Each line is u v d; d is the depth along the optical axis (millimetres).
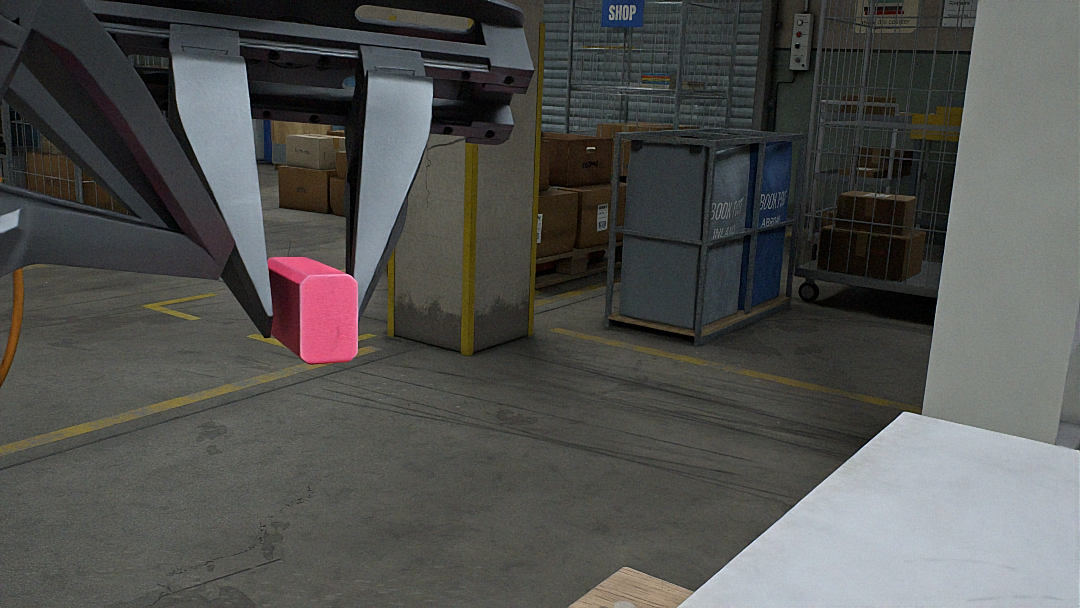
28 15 123
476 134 339
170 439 2678
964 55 6336
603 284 4904
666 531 2254
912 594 547
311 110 318
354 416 2912
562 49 8064
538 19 3589
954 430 814
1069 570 582
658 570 2074
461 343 3580
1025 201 2072
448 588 1967
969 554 597
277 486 2408
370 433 2782
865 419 3071
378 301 4356
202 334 3716
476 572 2034
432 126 332
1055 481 715
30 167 5264
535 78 3633
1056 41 1991
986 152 2101
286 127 9333
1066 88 1994
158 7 285
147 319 3897
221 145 260
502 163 3557
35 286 4372
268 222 6390
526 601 1930
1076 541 620
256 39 293
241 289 263
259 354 3492
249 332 3770
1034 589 558
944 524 637
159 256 209
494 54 319
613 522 2289
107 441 2646
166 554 2056
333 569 2023
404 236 3666
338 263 5157
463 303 3543
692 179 3777
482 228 3525
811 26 6849
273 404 2986
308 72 330
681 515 2340
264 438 2713
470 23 3319
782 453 2759
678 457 2699
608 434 2851
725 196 3858
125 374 3211
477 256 3529
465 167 3434
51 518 2194
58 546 2071
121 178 222
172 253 213
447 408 3014
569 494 2432
